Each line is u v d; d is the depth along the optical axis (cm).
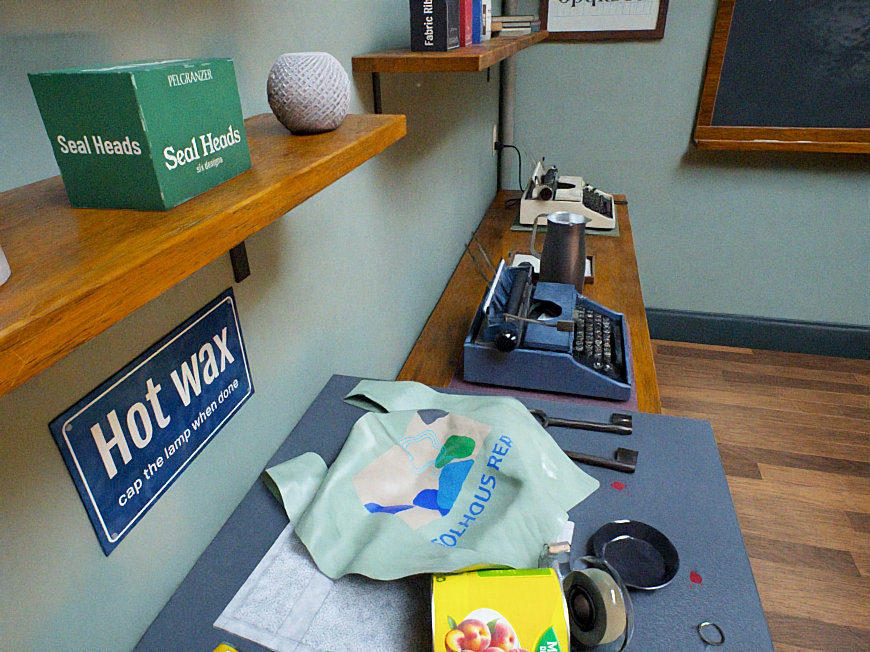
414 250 130.3
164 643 48.6
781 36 201.2
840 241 229.2
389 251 112.5
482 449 62.0
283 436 75.9
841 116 208.0
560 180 210.9
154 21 46.6
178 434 54.2
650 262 252.1
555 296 124.5
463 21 99.2
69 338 21.6
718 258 244.1
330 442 71.2
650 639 47.9
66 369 41.5
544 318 123.8
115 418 46.3
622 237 190.0
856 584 151.5
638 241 249.0
